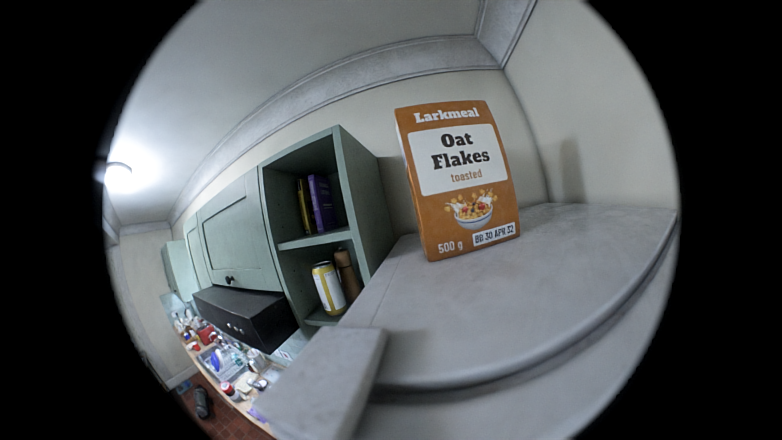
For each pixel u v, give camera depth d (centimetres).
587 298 6.7
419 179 27.5
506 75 52.5
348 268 48.9
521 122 54.4
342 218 67.7
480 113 26.6
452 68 56.5
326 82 61.8
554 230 23.1
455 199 27.4
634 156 10.1
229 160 80.9
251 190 40.0
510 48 38.1
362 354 8.9
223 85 35.9
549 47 21.1
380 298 19.2
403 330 12.5
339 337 11.0
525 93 46.7
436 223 27.7
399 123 27.3
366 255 35.8
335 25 34.1
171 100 19.3
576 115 26.5
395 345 10.8
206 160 75.9
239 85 41.7
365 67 58.4
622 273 5.3
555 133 39.7
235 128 66.4
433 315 13.7
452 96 58.9
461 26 38.7
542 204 50.7
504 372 6.2
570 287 9.1
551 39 18.0
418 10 31.9
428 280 21.4
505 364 6.2
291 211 49.1
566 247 15.7
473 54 51.4
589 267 9.5
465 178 27.2
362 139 66.4
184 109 29.6
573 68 17.9
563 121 33.4
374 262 39.6
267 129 72.9
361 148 48.0
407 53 53.8
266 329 29.8
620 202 17.8
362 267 35.3
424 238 27.9
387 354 9.9
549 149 46.2
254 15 15.9
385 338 10.9
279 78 50.6
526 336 7.3
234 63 29.7
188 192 94.9
